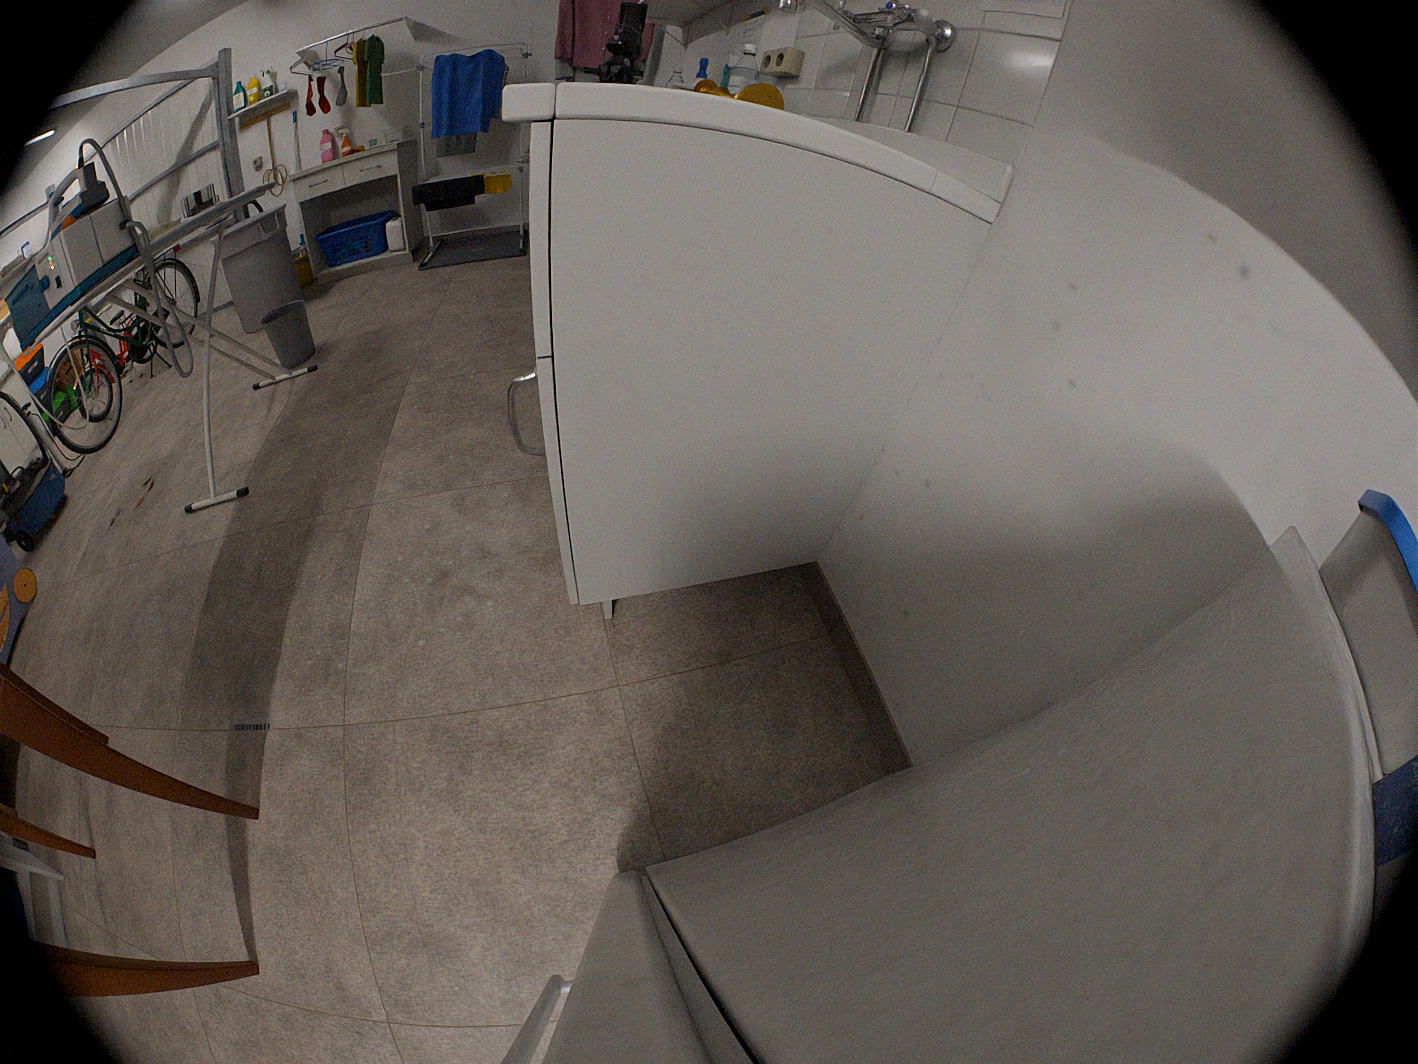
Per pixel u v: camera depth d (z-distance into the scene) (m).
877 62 0.419
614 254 0.360
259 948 0.299
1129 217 0.224
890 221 0.389
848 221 0.383
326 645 0.749
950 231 0.407
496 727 0.746
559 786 0.703
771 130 0.285
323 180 1.420
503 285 1.964
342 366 1.384
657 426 0.557
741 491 0.720
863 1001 0.065
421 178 2.028
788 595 1.043
